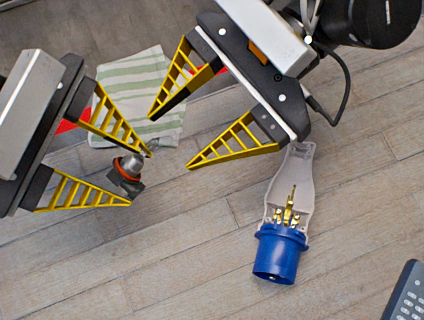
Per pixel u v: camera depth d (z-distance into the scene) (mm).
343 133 537
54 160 530
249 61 382
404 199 509
